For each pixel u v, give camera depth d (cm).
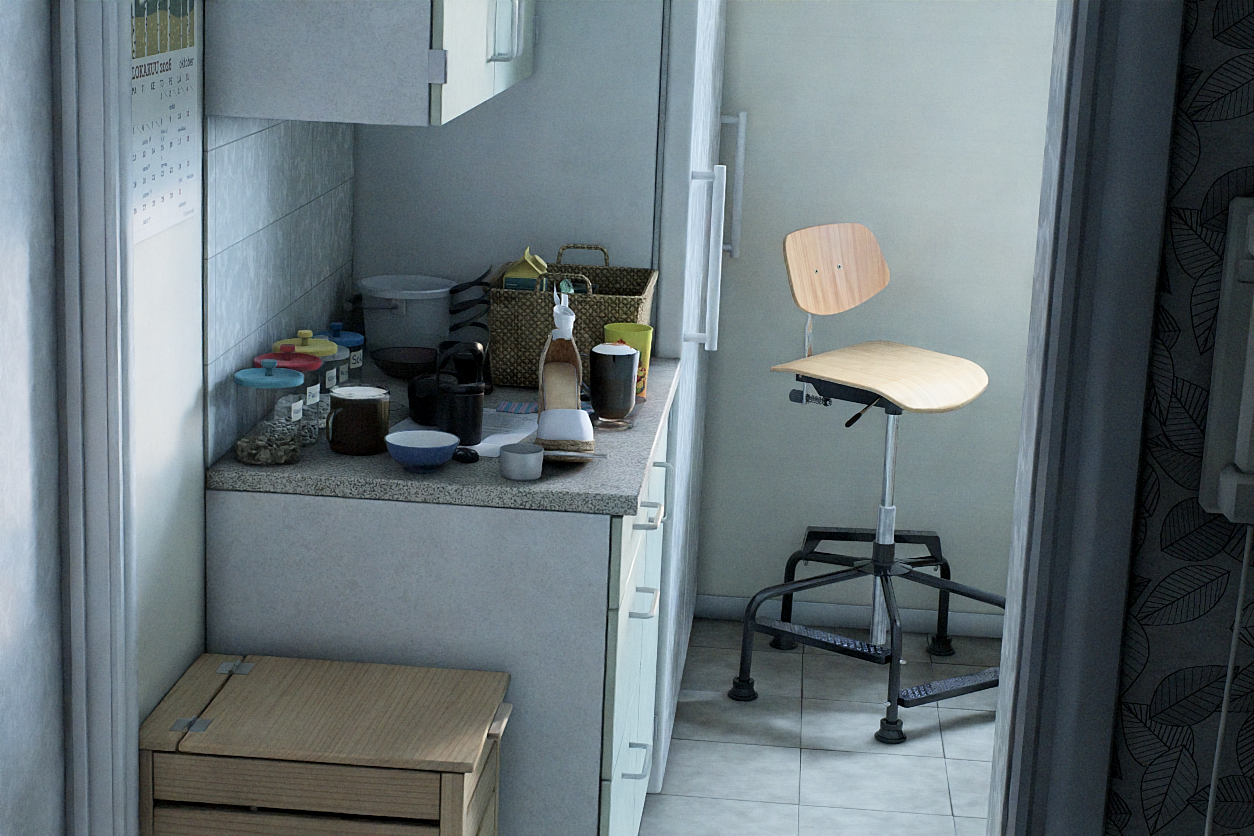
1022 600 157.6
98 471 267.6
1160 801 160.2
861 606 536.1
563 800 318.3
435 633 314.2
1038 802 160.0
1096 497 153.7
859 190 513.8
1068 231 150.1
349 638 315.5
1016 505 164.4
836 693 492.4
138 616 284.3
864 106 509.3
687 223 396.7
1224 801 159.7
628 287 394.4
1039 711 158.2
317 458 319.9
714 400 528.3
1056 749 158.7
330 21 295.7
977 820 426.7
